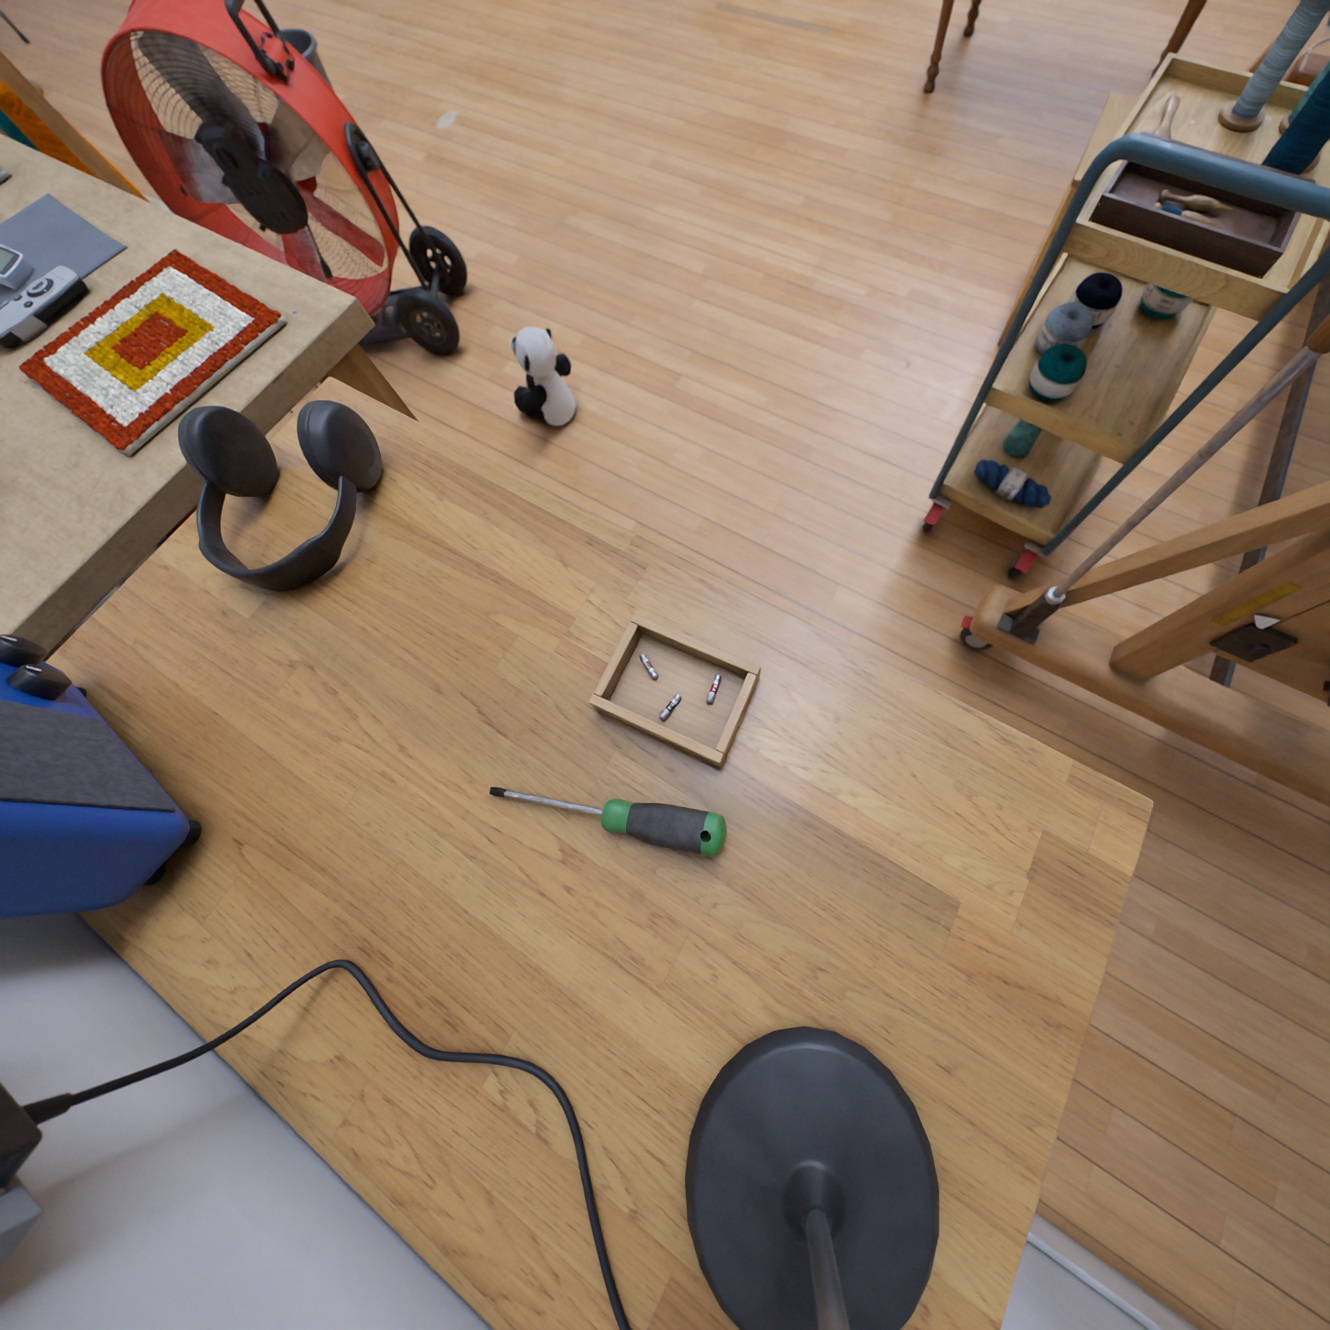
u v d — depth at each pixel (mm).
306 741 404
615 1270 290
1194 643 922
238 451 452
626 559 442
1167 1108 1020
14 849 282
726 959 338
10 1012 292
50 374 601
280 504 483
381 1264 285
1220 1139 1000
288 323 625
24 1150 197
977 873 346
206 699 421
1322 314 1421
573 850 366
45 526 542
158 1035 329
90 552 528
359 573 453
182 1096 304
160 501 557
